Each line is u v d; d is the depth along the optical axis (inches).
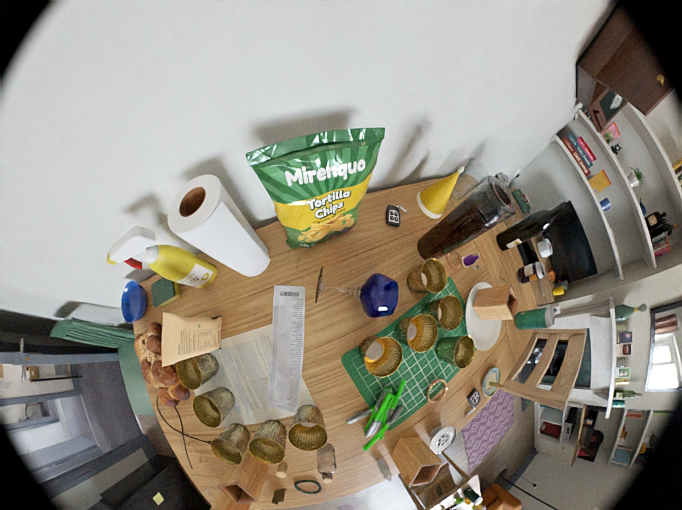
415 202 18.31
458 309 11.52
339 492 6.52
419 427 9.83
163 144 5.04
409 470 5.87
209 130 6.17
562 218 24.10
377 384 11.43
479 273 16.00
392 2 2.53
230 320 12.23
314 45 4.44
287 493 5.97
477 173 26.32
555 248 28.85
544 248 31.09
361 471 7.83
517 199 38.72
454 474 19.80
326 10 2.88
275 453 7.03
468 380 11.57
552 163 24.61
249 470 5.67
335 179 8.13
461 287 15.17
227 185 10.19
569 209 20.69
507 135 15.34
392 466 8.03
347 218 12.12
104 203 4.23
